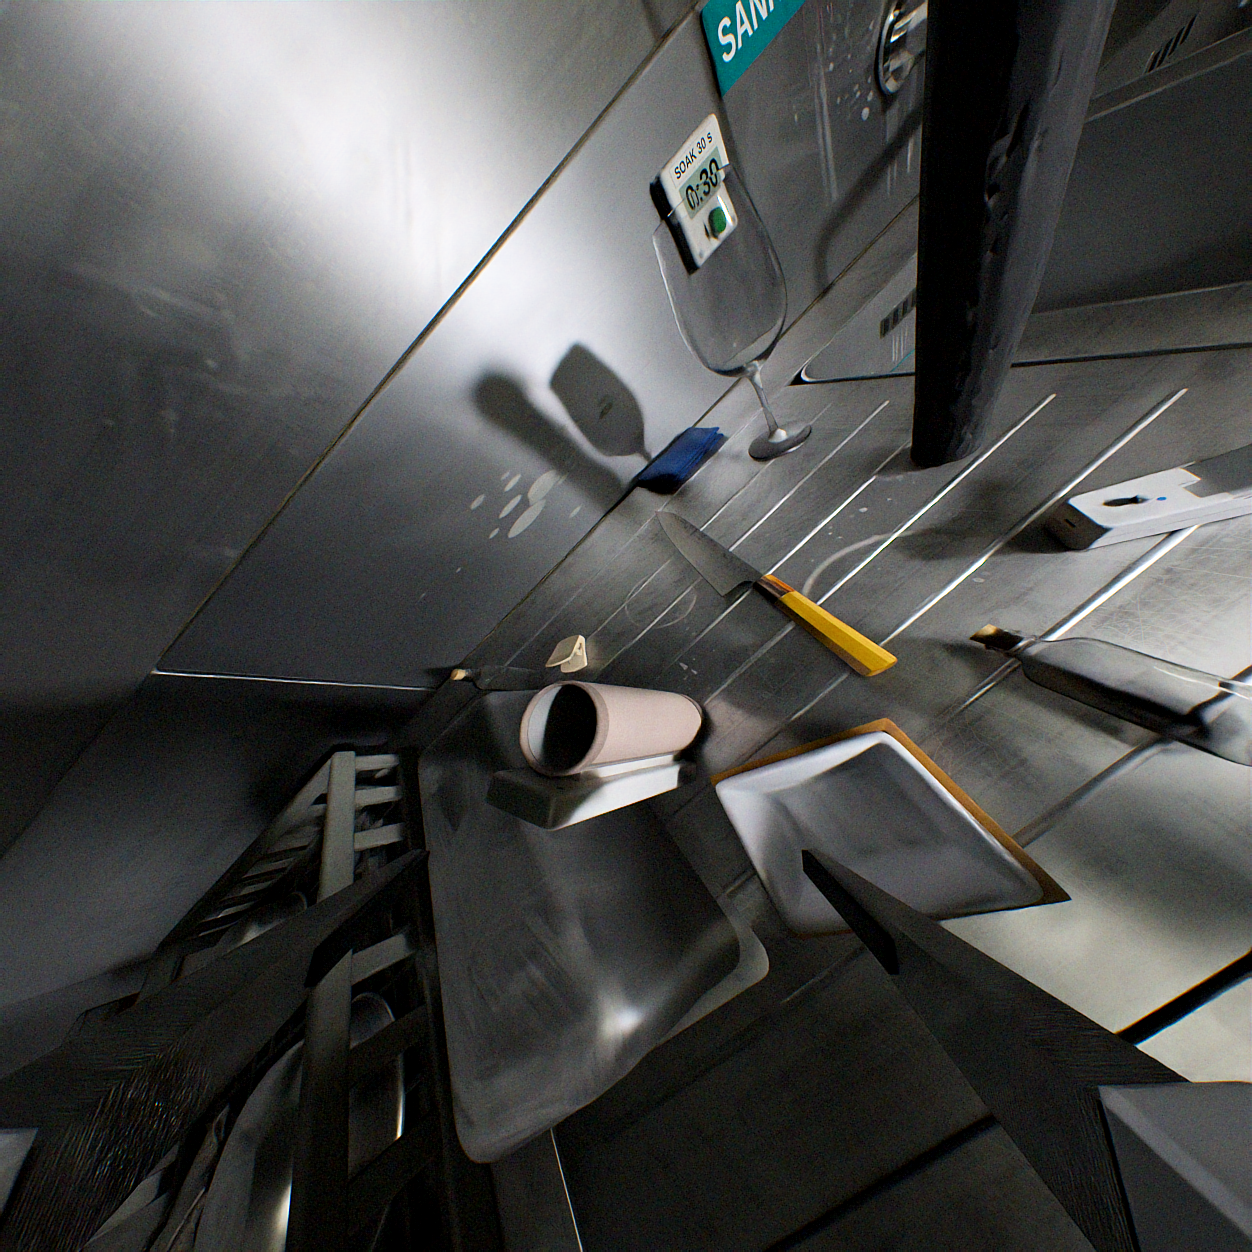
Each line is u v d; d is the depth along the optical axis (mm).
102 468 258
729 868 218
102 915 487
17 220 189
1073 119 112
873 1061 154
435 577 422
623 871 203
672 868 222
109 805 393
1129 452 202
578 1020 145
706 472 420
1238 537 165
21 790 364
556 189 267
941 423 226
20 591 275
